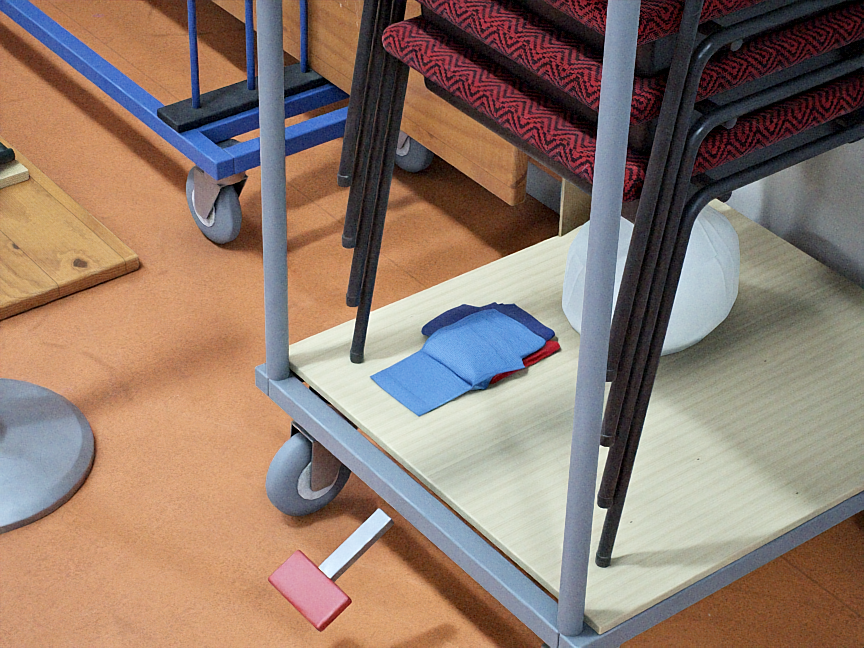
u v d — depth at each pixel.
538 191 3.172
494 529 2.214
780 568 2.498
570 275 2.463
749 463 2.318
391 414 2.376
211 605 2.419
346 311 2.923
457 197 3.185
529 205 3.171
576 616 2.084
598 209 1.802
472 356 2.427
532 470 2.298
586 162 1.970
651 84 1.909
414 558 2.496
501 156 2.725
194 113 2.936
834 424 2.382
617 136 1.756
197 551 2.496
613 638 2.116
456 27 2.134
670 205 1.946
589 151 1.976
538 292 2.590
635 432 2.083
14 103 3.392
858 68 2.018
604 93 1.738
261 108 2.234
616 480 2.102
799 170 2.697
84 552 2.489
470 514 2.234
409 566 2.484
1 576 2.451
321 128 2.946
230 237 3.015
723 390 2.430
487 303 2.567
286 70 3.050
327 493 2.546
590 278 1.846
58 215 3.063
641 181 1.946
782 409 2.403
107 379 2.777
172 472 2.619
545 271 2.630
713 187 1.969
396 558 2.495
